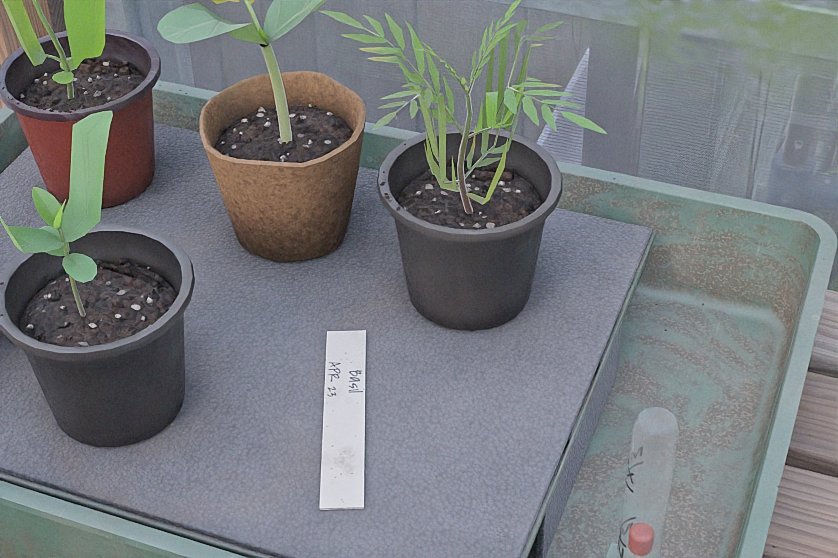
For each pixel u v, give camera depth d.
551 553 0.570
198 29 0.554
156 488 0.541
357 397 0.574
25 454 0.556
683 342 0.664
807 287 0.612
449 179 0.602
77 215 0.515
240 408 0.573
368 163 0.714
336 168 0.605
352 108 0.633
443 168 0.550
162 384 0.544
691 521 0.581
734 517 0.580
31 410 0.574
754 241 0.656
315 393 0.578
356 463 0.547
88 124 0.503
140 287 0.552
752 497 0.532
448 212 0.585
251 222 0.623
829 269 0.613
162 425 0.560
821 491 0.597
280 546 0.518
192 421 0.568
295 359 0.594
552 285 0.627
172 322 0.520
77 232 0.511
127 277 0.553
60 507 0.519
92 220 0.512
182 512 0.531
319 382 0.583
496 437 0.557
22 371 0.592
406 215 0.563
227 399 0.577
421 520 0.526
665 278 0.687
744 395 0.636
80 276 0.506
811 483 0.600
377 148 0.706
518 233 0.558
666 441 0.615
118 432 0.549
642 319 0.677
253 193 0.606
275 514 0.530
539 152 0.595
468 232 0.554
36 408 0.575
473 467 0.546
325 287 0.630
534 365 0.588
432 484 0.539
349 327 0.609
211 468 0.548
